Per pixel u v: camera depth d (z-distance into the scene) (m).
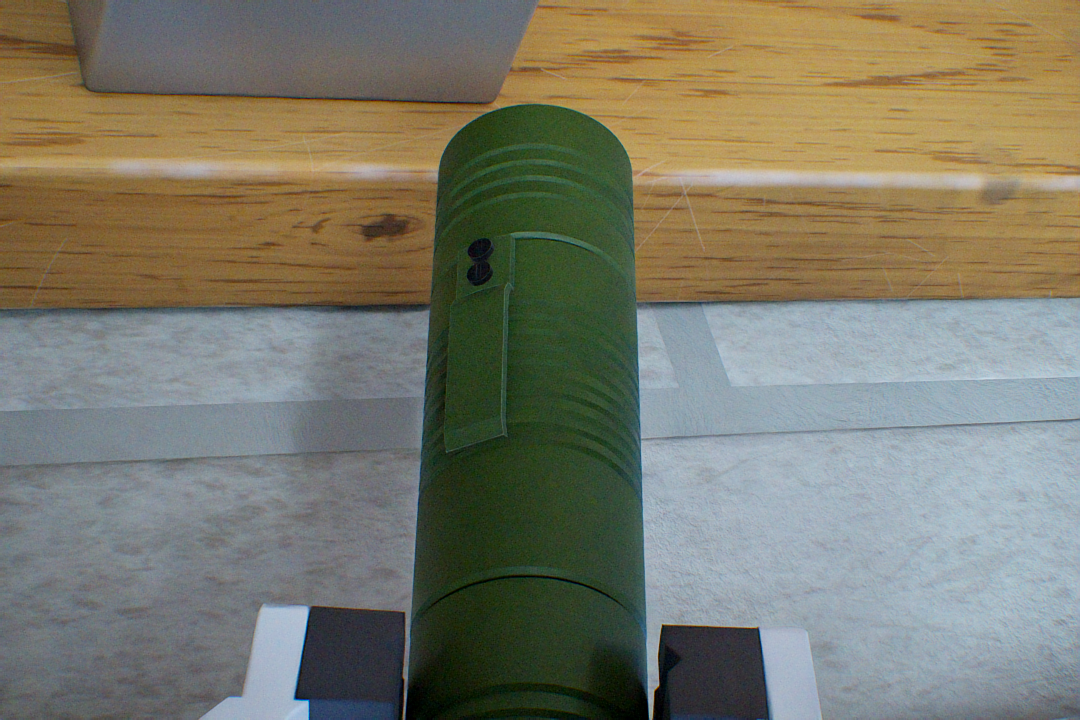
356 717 0.208
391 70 0.429
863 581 0.467
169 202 0.416
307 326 0.461
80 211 0.412
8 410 0.426
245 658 0.407
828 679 0.448
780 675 0.214
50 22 0.422
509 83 0.453
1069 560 0.490
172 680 0.400
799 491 0.476
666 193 0.455
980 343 0.524
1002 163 0.488
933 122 0.489
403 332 0.468
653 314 0.497
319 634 0.215
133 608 0.406
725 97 0.472
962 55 0.508
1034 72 0.513
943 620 0.467
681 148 0.457
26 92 0.409
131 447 0.430
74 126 0.408
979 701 0.457
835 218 0.479
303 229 0.434
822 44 0.494
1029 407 0.518
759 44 0.486
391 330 0.467
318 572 0.424
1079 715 0.463
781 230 0.477
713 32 0.484
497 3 0.422
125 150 0.408
